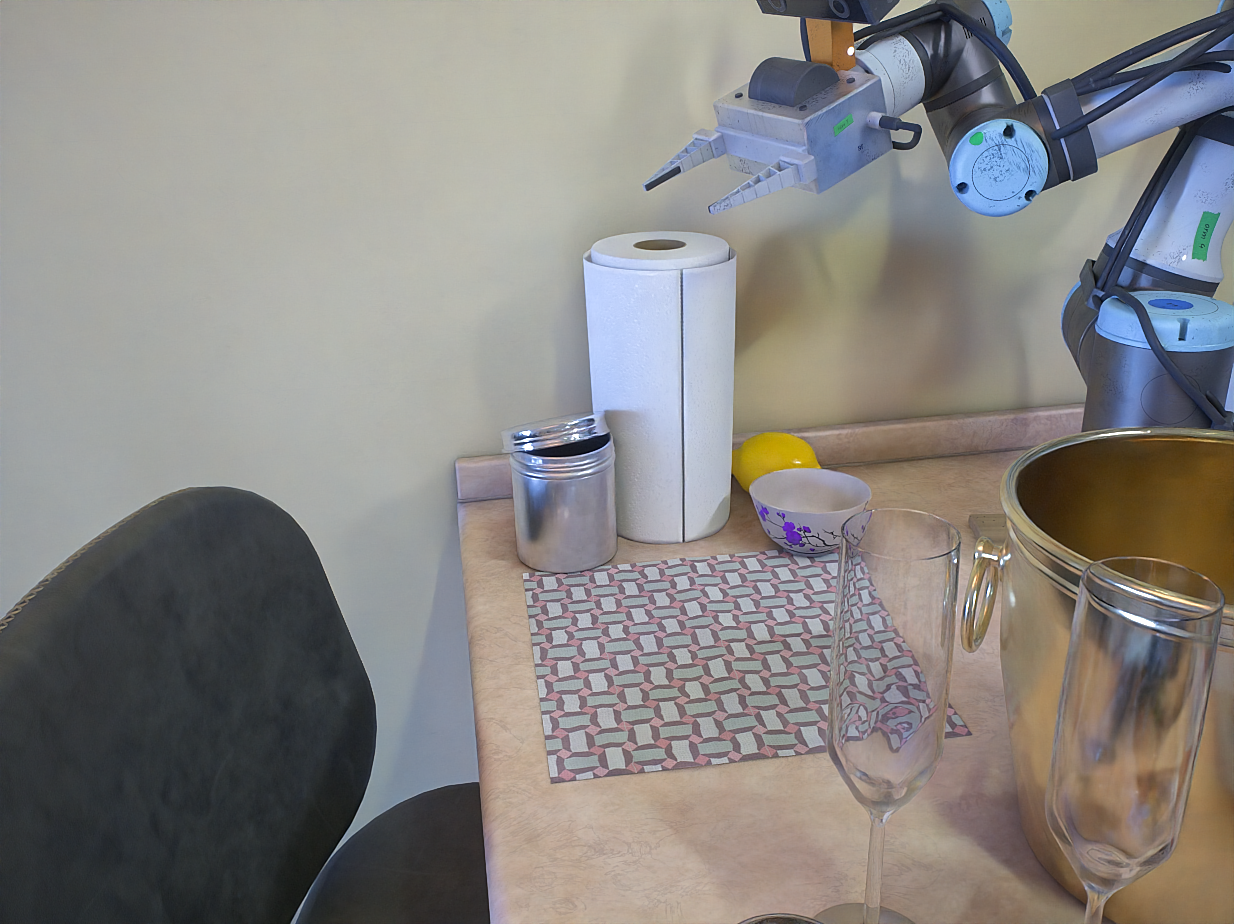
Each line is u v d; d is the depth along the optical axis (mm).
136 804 681
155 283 927
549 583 882
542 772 671
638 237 929
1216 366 761
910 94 835
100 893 620
